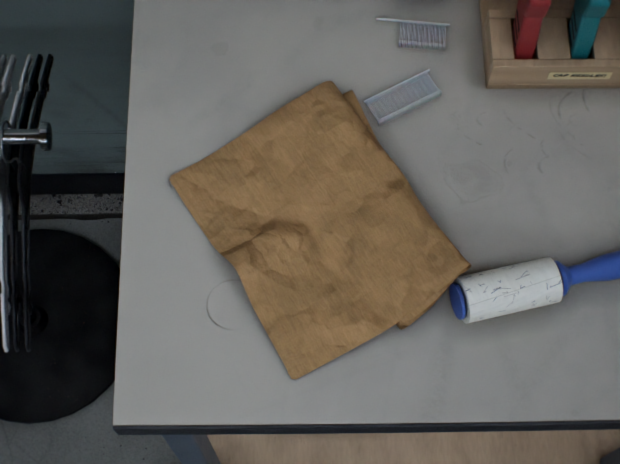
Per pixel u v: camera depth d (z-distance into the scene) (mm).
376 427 1094
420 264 1114
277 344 1117
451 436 1795
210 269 1152
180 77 1233
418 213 1139
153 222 1171
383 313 1124
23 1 1500
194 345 1124
